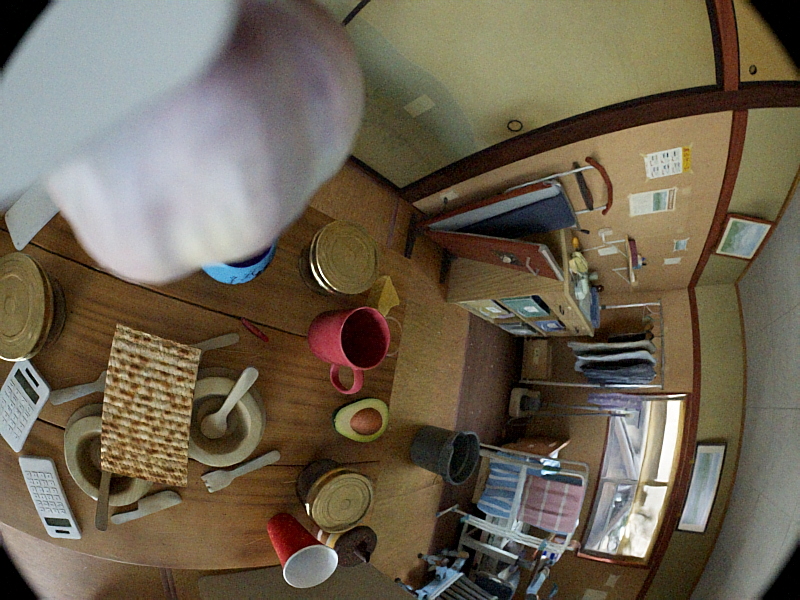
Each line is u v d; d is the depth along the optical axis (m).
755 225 0.595
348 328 0.434
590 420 2.099
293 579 0.219
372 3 0.503
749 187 0.506
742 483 0.630
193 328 0.275
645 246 1.380
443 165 1.260
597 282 2.102
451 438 1.319
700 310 1.506
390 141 1.153
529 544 1.131
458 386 1.823
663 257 1.407
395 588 0.787
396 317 0.514
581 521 1.744
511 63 0.648
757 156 0.349
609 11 0.316
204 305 0.287
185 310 0.269
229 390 0.271
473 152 1.131
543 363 2.277
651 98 0.523
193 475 0.243
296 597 0.638
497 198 1.154
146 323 0.232
